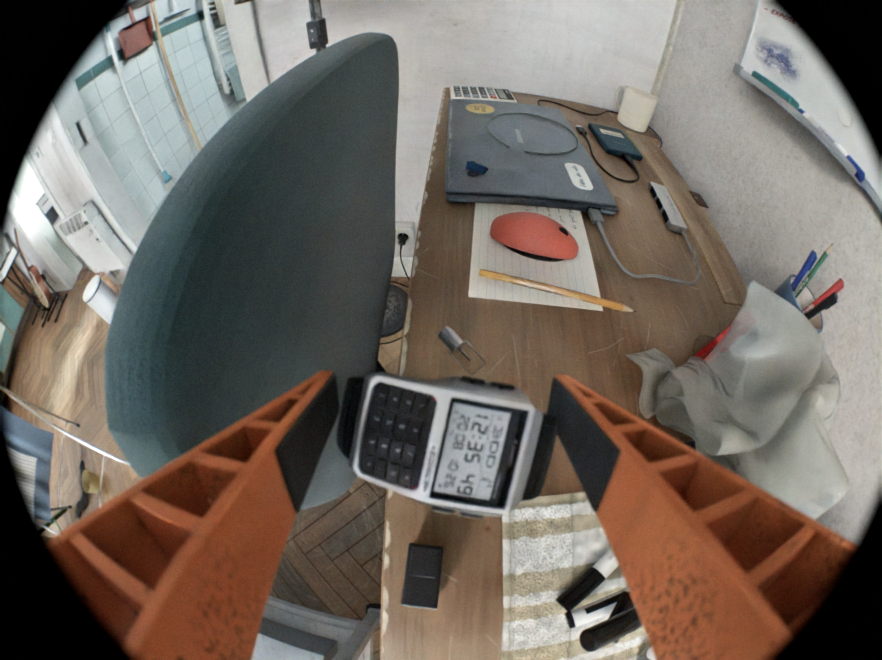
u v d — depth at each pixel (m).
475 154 0.397
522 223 0.311
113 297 1.055
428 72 0.580
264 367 0.095
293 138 0.097
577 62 0.519
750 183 0.322
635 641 0.140
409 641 0.156
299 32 0.446
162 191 1.127
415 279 0.313
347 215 0.171
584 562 0.185
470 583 0.184
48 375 0.871
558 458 0.232
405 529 0.204
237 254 0.077
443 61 0.554
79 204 0.667
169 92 0.889
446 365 0.270
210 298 0.068
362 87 0.155
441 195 0.379
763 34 0.139
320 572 0.718
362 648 0.410
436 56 0.542
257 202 0.083
